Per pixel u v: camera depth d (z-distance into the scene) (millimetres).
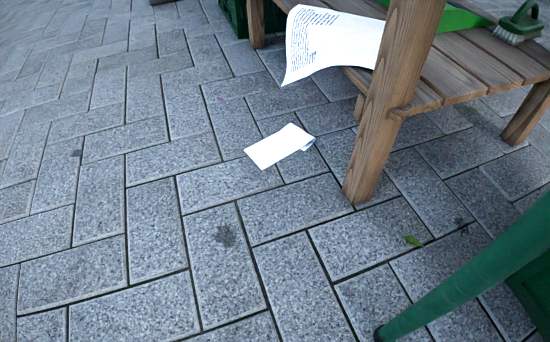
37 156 654
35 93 839
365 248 502
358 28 541
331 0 645
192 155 651
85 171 622
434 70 444
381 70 358
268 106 767
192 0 1320
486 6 1346
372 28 542
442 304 237
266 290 459
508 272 168
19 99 822
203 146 670
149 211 554
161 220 541
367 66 442
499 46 514
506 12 1313
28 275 459
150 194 581
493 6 1357
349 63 449
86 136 700
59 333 401
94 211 552
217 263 487
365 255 494
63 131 714
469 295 207
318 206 560
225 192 583
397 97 366
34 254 487
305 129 715
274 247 504
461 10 517
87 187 592
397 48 319
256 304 442
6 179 605
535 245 143
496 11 1310
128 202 568
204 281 466
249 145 672
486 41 525
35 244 500
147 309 434
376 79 374
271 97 794
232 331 415
